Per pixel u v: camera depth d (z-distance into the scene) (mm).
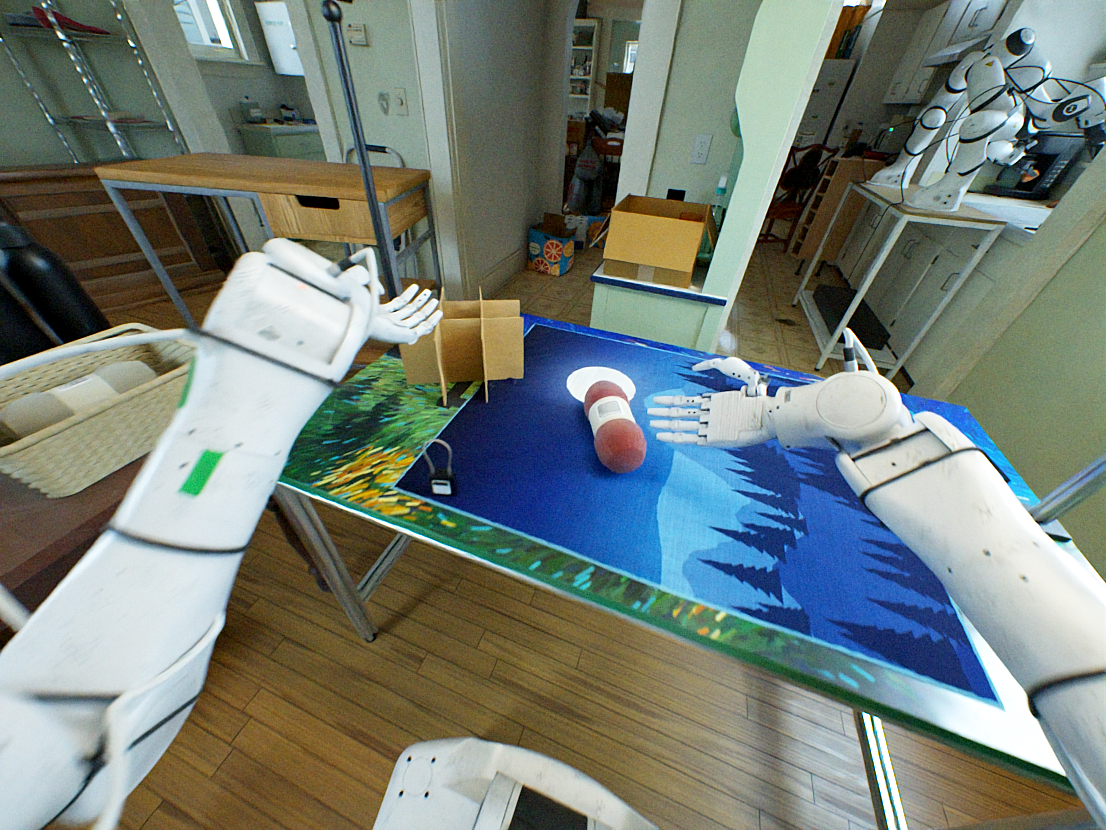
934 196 1912
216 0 3170
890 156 3811
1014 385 1601
